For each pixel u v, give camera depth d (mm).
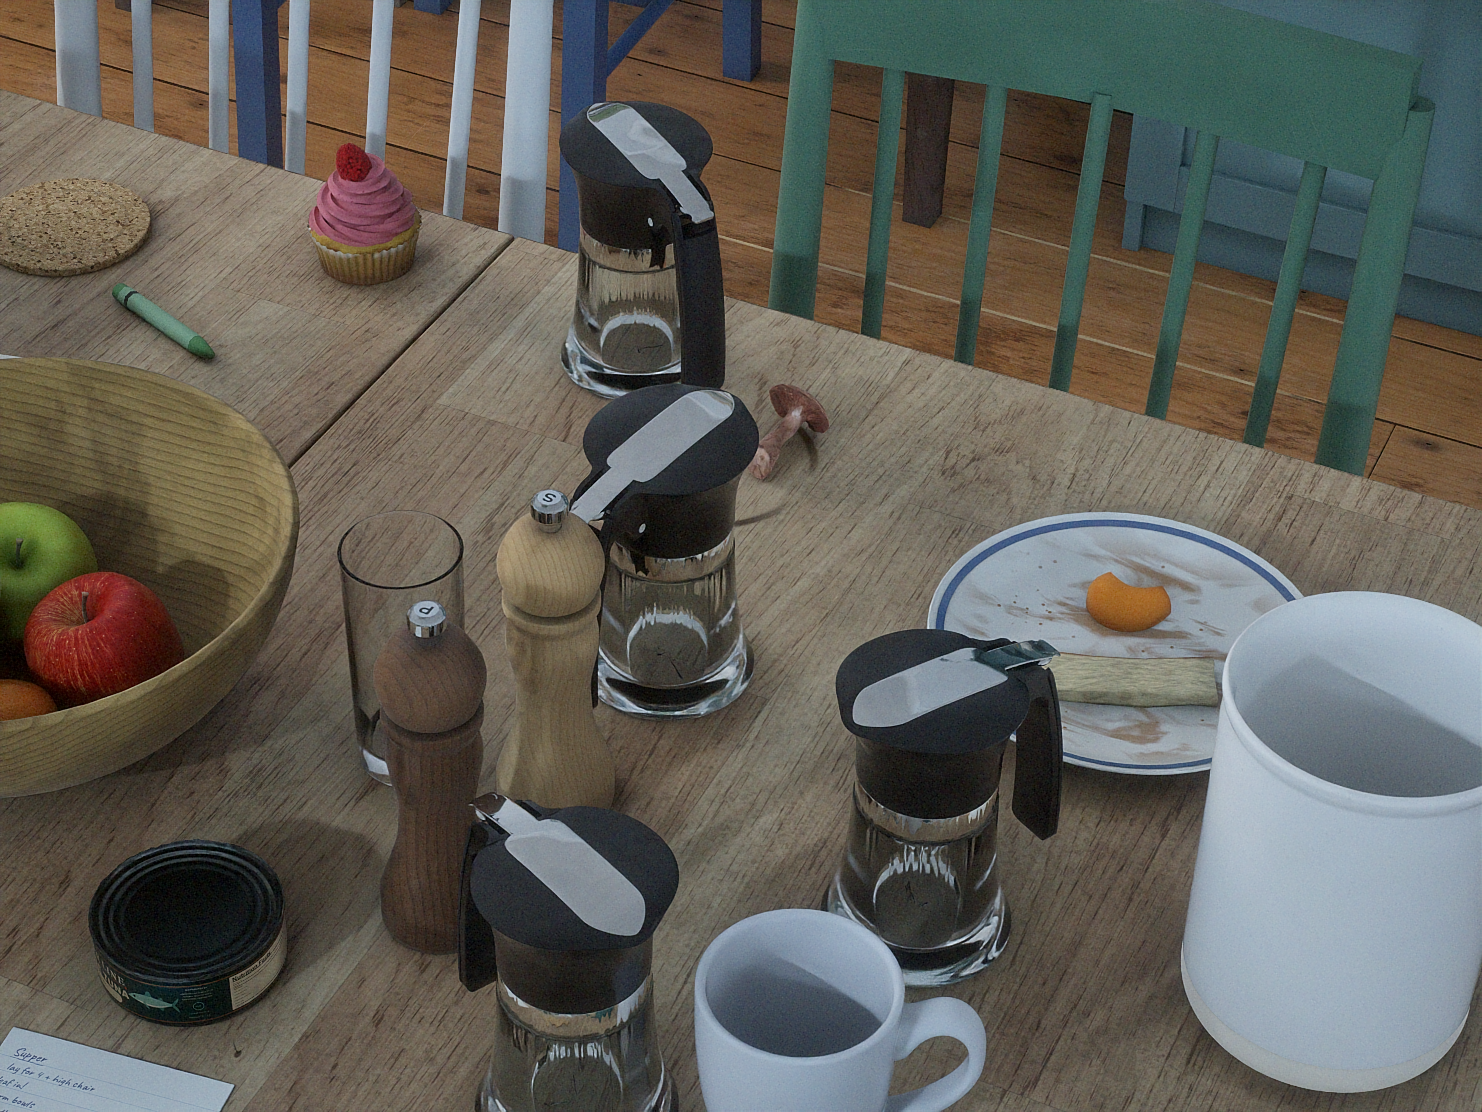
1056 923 1375
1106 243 3187
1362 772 1330
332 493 1610
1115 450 1655
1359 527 1607
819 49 1873
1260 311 3094
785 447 1651
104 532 1520
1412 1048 1274
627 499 1389
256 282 1764
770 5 3572
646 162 1608
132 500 1519
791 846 1410
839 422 1670
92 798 1425
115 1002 1321
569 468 1632
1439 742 1298
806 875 1395
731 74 3434
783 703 1488
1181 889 1393
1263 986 1263
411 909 1338
